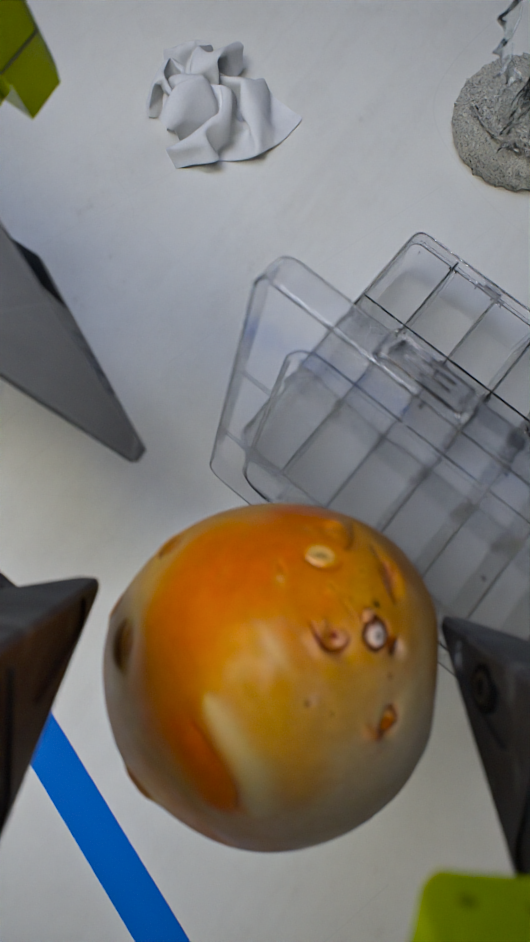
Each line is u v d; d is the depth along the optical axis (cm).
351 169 31.8
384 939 24.7
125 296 30.1
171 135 31.9
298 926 24.7
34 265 13.6
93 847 25.1
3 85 13.0
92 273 30.3
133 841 25.2
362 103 32.6
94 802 25.4
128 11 33.5
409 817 25.6
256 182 31.5
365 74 33.0
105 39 33.1
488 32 33.7
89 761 25.8
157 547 27.6
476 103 29.7
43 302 11.4
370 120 32.4
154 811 25.4
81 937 24.4
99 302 30.0
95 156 31.6
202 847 25.2
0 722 7.6
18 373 11.4
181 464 28.4
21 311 11.3
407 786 25.8
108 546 27.6
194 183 31.4
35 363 11.5
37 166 31.4
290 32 33.4
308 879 25.0
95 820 25.3
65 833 25.2
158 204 31.1
